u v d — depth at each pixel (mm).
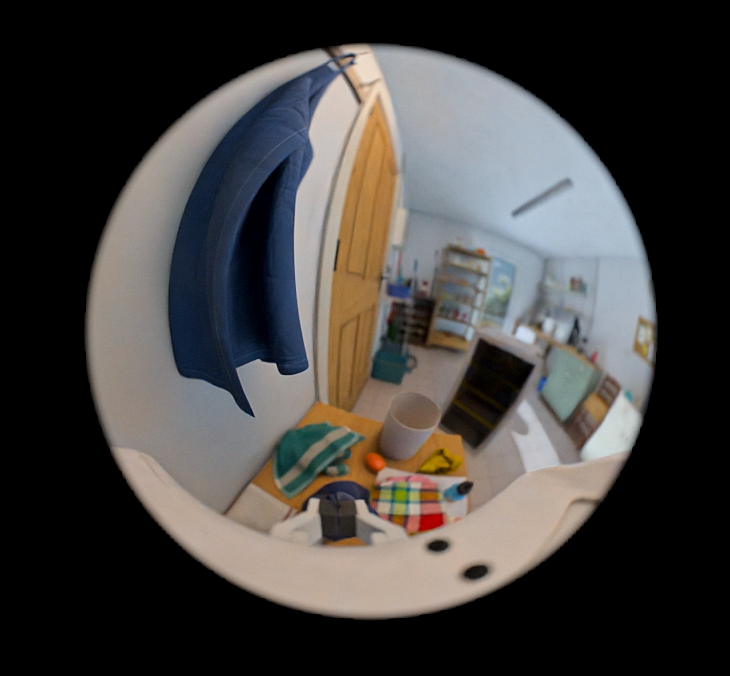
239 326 135
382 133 360
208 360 101
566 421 605
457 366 2118
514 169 429
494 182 778
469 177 907
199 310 86
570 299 1064
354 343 865
